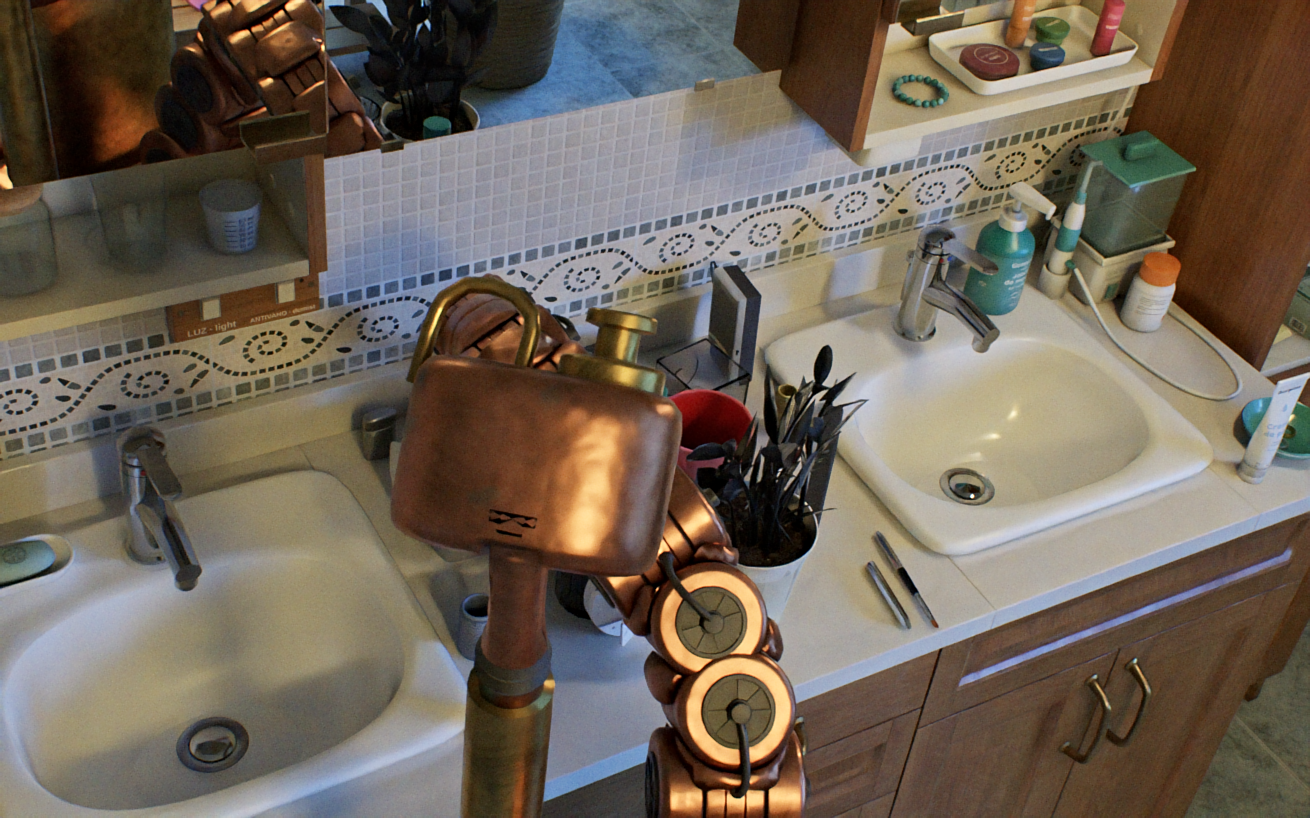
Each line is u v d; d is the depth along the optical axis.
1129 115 2.301
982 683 1.958
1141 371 2.164
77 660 1.698
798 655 1.747
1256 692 2.914
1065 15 2.085
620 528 0.900
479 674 1.000
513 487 0.889
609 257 1.988
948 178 2.200
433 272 1.870
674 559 1.302
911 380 2.124
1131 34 2.046
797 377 2.058
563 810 1.682
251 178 1.674
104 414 1.774
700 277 2.086
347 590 1.761
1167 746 2.338
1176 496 1.992
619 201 1.940
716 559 1.306
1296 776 2.815
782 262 2.143
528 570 0.932
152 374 1.771
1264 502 1.999
